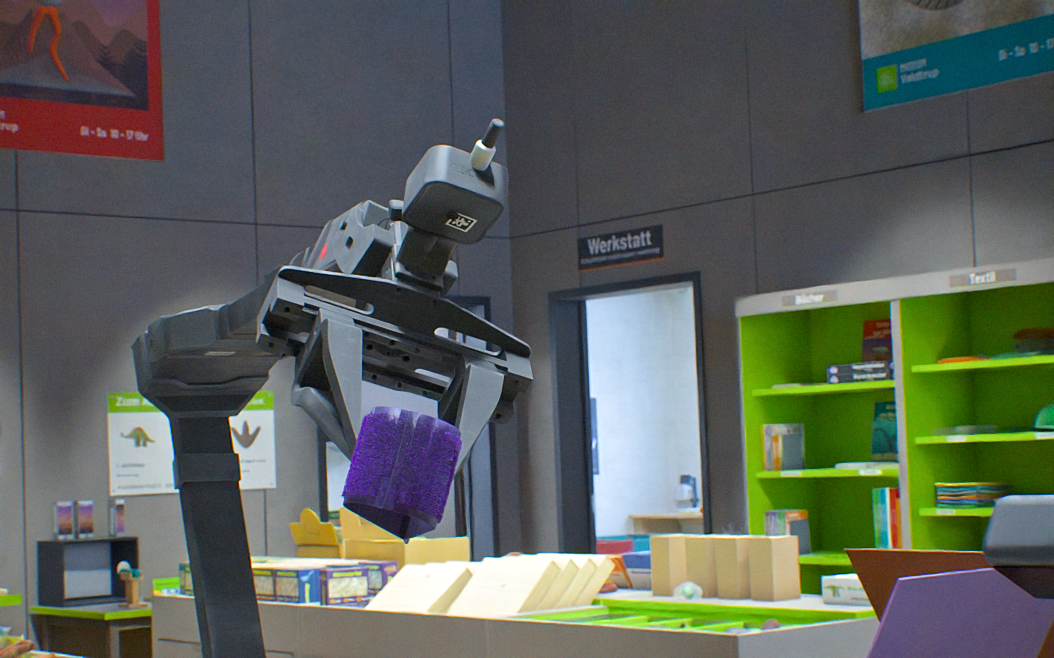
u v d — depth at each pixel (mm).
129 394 8431
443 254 1040
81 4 8388
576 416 9654
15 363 8104
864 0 8026
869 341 7975
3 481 8031
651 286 9056
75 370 8280
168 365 1363
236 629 1355
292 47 9129
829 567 8174
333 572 5392
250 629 1360
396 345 1018
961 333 7573
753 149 8564
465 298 9679
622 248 9228
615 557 5342
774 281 8457
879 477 7966
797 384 7875
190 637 5912
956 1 7655
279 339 1008
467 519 9823
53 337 8225
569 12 9559
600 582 5051
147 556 8437
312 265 1156
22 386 8120
